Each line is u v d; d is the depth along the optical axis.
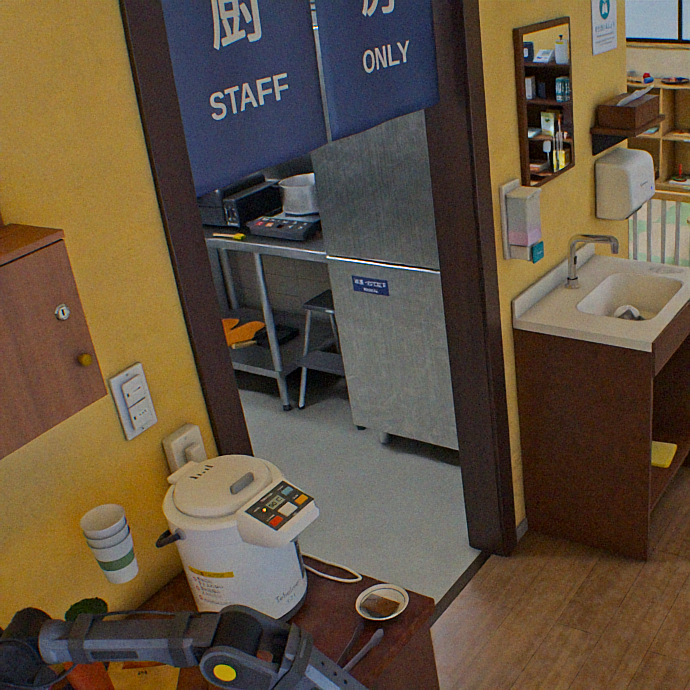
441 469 3.457
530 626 2.683
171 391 1.557
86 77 1.261
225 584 1.409
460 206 2.404
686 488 3.270
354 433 3.722
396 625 1.492
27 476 1.307
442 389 3.229
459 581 2.876
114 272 1.393
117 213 1.374
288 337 4.073
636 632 2.638
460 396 2.727
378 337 3.254
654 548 2.979
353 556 3.012
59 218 1.276
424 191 2.859
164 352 1.526
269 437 3.725
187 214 1.494
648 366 2.567
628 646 2.589
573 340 2.644
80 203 1.305
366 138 2.864
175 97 1.412
